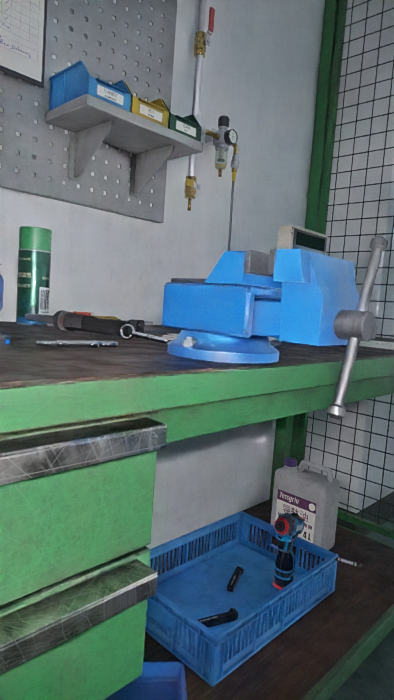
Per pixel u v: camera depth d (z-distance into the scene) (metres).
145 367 0.490
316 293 0.509
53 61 1.058
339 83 1.807
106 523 0.467
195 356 0.595
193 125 1.160
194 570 1.296
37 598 0.421
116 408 0.433
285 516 1.221
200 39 1.308
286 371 0.628
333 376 0.723
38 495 0.409
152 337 0.766
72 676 0.458
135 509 0.492
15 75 0.976
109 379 0.425
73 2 1.076
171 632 0.989
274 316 0.569
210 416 0.583
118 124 1.038
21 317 0.978
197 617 1.103
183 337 0.629
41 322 0.990
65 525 0.433
